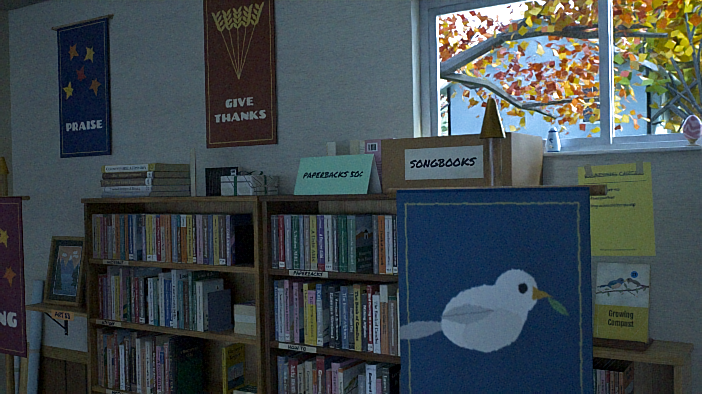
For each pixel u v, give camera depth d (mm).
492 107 1055
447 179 1958
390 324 2080
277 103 2646
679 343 1894
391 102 2382
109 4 3148
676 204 1912
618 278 1925
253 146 2714
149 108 3022
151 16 3004
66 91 3300
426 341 1099
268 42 2642
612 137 2096
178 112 2928
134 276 2686
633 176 1969
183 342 2620
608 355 1824
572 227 971
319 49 2537
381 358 2077
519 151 1910
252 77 2688
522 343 1015
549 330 994
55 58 3366
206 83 2817
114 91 3142
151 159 3022
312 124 2561
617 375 1828
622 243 1987
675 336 1920
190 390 2642
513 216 1016
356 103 2457
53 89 3379
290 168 2619
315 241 2220
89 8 3223
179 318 2556
